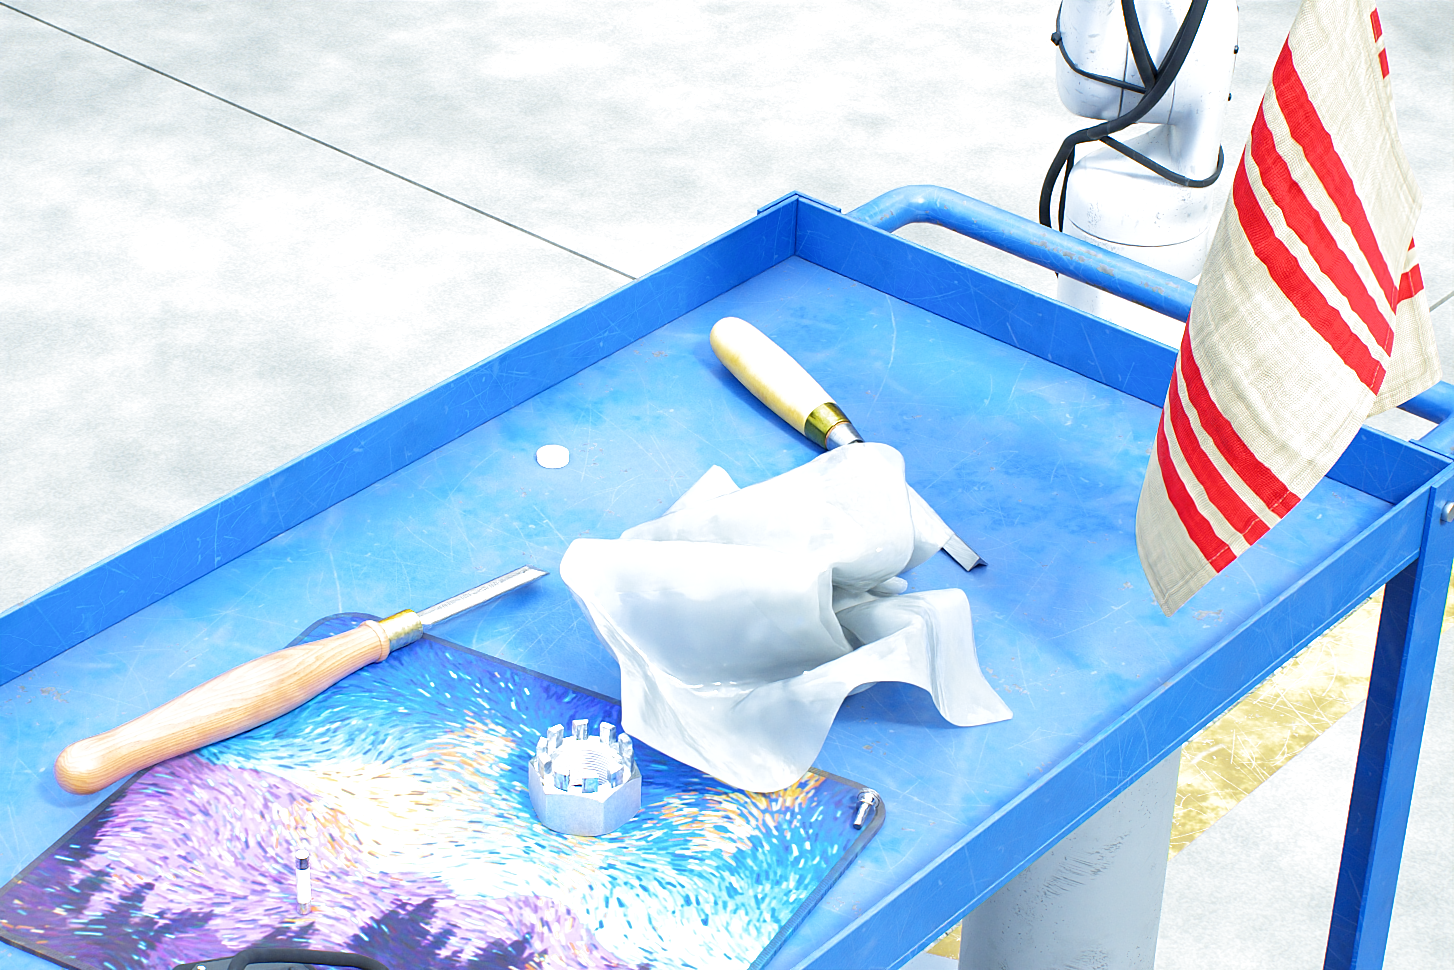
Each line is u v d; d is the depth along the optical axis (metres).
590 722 1.626
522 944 1.484
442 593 1.722
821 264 2.033
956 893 1.509
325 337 3.583
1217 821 2.919
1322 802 2.948
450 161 3.945
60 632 1.658
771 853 1.545
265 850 1.534
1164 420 1.572
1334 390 1.526
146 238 3.758
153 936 1.480
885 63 4.217
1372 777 1.916
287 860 1.528
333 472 1.778
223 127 4.000
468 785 1.580
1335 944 1.984
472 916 1.499
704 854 1.542
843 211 3.871
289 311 3.628
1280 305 1.506
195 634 1.683
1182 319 1.970
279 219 3.807
